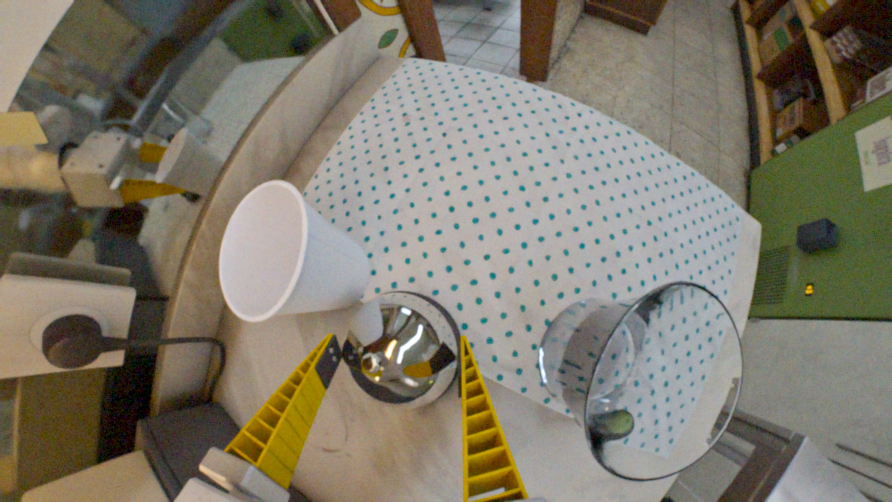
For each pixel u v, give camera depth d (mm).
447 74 232
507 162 201
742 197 845
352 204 220
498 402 170
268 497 63
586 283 173
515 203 193
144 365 148
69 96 51
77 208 74
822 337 317
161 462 104
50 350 57
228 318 232
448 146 213
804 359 348
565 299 174
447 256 196
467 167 206
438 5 1572
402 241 205
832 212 362
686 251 157
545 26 829
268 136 201
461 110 219
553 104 202
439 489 162
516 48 1300
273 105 186
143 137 98
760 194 729
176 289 172
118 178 93
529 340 174
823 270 368
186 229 167
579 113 194
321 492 177
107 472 73
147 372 151
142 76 79
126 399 129
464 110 218
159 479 98
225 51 118
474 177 203
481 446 95
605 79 1145
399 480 169
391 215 211
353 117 244
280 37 151
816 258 399
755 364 520
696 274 151
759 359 511
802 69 560
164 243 148
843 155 331
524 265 184
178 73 98
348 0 166
